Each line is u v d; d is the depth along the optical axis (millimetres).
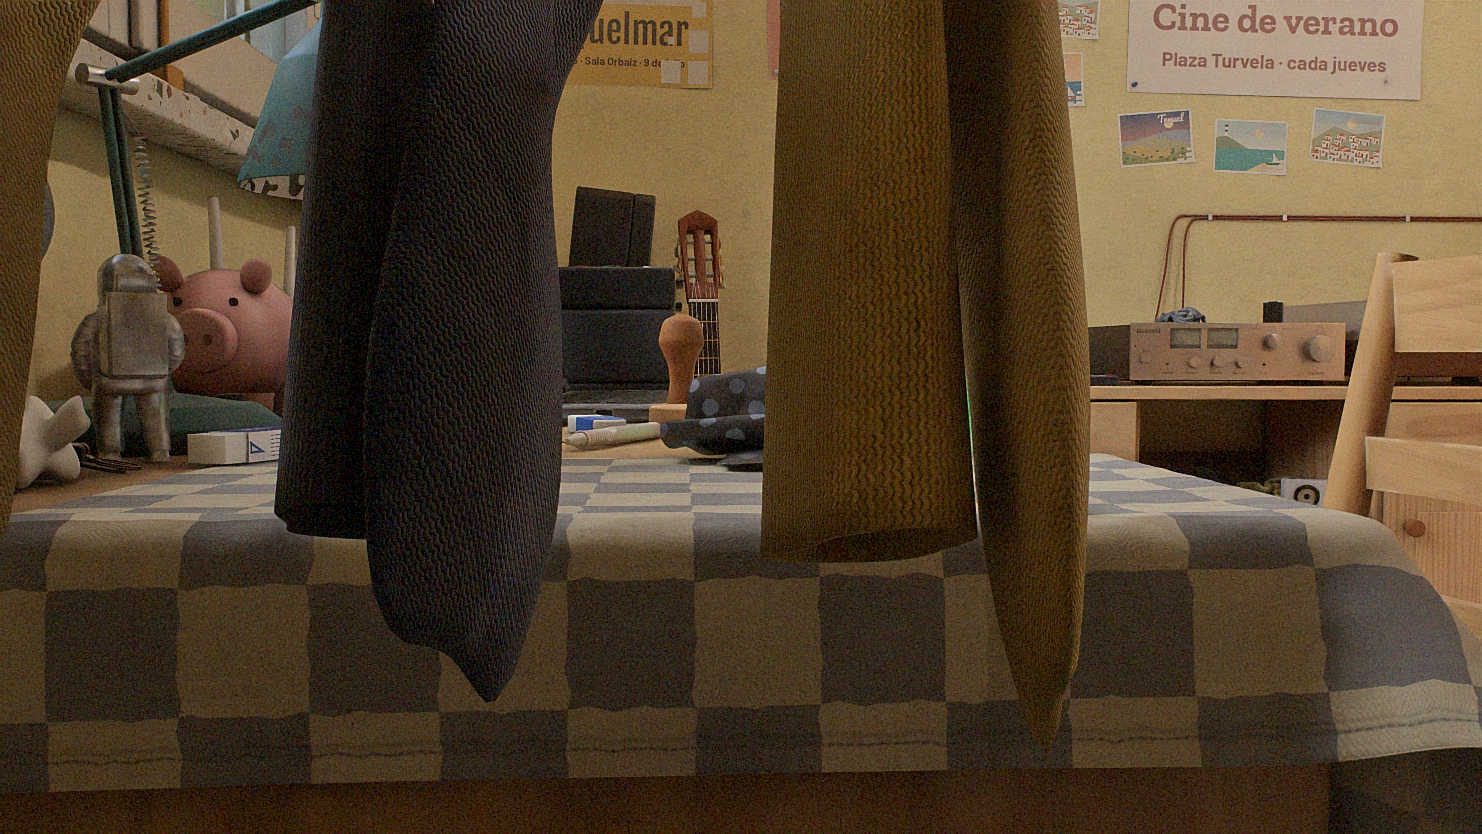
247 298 805
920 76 162
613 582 359
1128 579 366
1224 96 2433
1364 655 354
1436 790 377
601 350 1258
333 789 369
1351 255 2463
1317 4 2431
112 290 584
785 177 211
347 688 354
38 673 350
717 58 2381
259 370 810
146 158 940
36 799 365
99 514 370
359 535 246
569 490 470
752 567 362
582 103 2374
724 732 360
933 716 362
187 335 770
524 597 216
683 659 359
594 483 495
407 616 176
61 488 481
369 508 169
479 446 192
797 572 363
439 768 356
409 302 177
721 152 2392
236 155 1004
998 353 166
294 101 567
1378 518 2073
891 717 362
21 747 351
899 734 362
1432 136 2458
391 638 355
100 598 351
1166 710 363
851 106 176
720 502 434
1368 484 832
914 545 201
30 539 356
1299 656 361
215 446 564
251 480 504
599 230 2085
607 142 2380
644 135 2383
